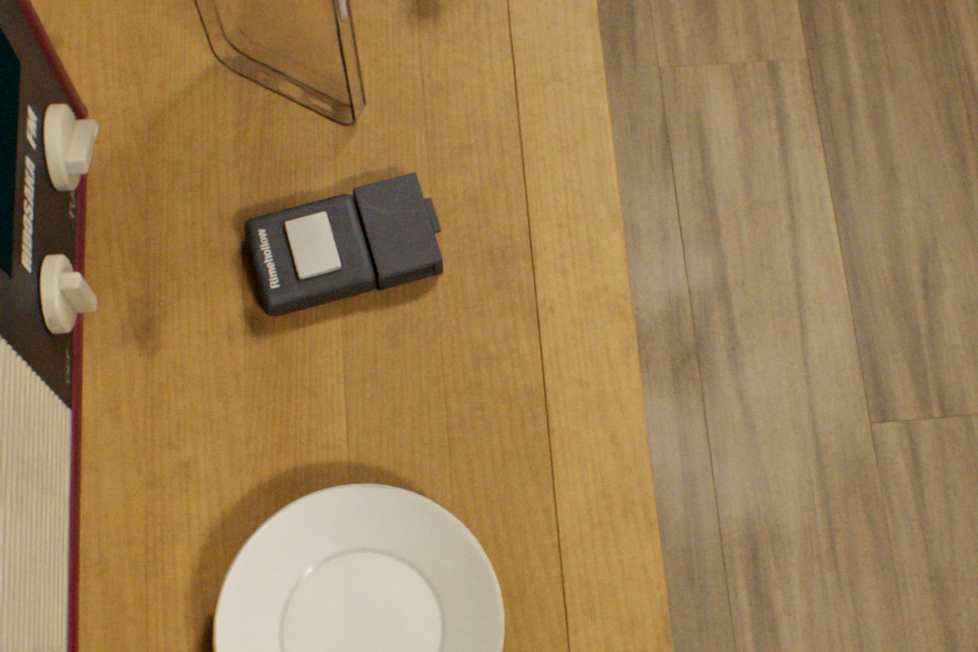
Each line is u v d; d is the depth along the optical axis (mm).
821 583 1448
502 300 584
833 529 1466
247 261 587
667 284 1552
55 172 534
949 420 1506
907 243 1572
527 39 623
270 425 565
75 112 585
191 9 626
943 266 1564
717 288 1551
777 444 1495
